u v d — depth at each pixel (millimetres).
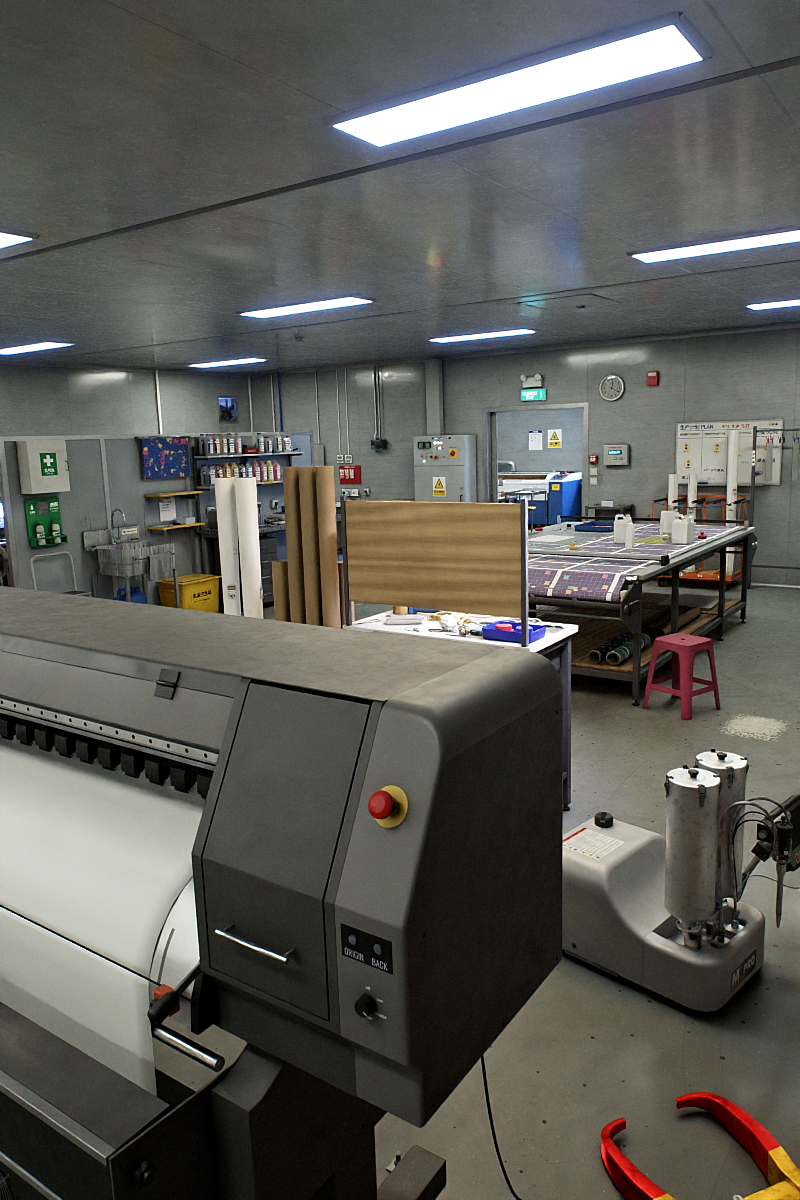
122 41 2337
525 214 4309
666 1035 2573
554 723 1527
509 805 1403
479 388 11456
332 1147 1591
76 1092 1426
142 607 2134
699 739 5019
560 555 6445
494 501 11744
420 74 2610
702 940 2758
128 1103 1399
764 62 2601
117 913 1597
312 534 4243
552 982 2839
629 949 2778
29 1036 1566
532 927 1515
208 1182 1458
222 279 5761
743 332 9502
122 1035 1586
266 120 2943
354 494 12894
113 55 2419
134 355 10379
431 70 2584
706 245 5083
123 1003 1567
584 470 10805
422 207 4117
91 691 1671
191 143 3144
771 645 7124
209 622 1929
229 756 1424
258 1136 1417
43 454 7577
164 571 8123
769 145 3370
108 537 8357
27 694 1773
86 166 3364
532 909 1509
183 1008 1469
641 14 2277
